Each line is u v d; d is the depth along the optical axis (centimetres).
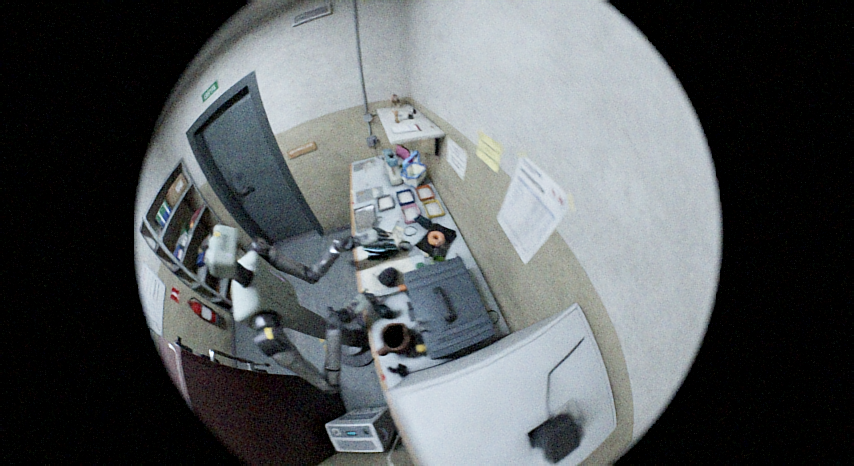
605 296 27.2
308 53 69.4
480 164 69.5
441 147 103.3
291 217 198.7
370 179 144.4
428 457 15.9
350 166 159.4
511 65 32.6
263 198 160.3
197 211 89.3
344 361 130.7
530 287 57.4
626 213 20.3
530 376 25.4
